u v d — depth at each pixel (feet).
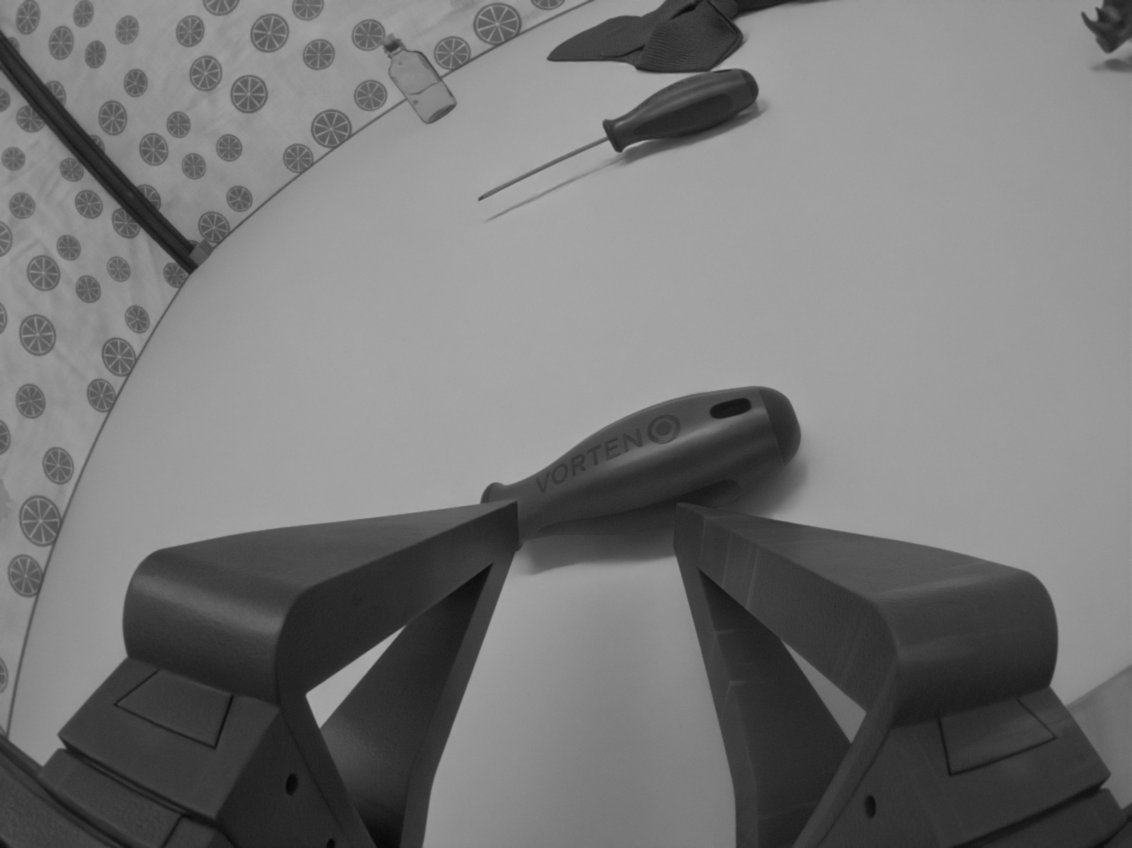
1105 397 0.279
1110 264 0.319
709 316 0.532
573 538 0.462
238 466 0.848
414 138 1.542
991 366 0.352
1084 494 0.261
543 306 0.671
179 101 1.870
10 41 1.232
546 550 0.468
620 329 0.582
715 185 0.657
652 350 0.543
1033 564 0.263
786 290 0.504
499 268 0.777
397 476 0.619
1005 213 0.414
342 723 0.217
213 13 1.595
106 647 0.787
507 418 0.586
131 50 1.588
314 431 0.773
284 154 2.216
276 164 2.247
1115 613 0.208
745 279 0.538
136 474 1.176
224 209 2.371
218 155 2.139
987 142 0.474
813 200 0.557
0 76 1.276
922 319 0.409
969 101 0.526
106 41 1.500
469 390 0.644
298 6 1.682
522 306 0.692
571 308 0.642
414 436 0.645
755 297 0.518
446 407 0.647
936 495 0.329
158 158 2.060
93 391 1.802
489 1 1.810
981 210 0.432
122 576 0.901
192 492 0.901
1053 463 0.287
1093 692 0.175
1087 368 0.299
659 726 0.337
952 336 0.385
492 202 0.932
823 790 0.182
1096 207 0.351
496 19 1.877
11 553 1.229
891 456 0.364
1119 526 0.233
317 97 2.033
